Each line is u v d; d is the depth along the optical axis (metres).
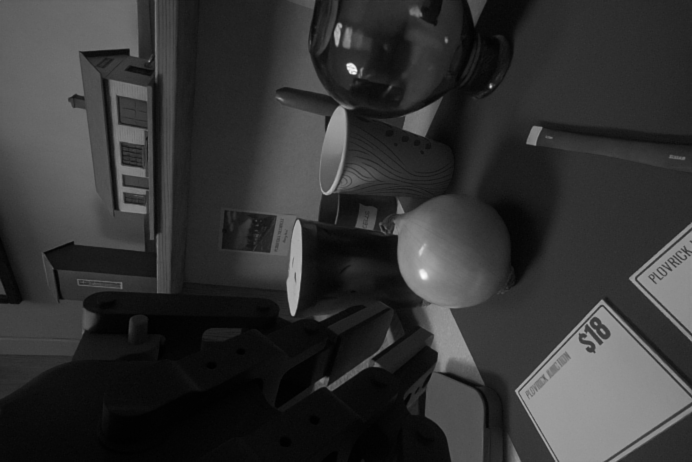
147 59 0.472
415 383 0.120
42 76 0.491
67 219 0.632
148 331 0.112
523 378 0.232
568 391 0.200
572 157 0.219
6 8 0.441
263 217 0.655
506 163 0.273
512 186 0.264
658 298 0.165
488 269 0.223
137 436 0.073
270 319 0.125
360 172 0.308
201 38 0.466
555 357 0.210
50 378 0.084
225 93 0.513
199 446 0.077
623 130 0.192
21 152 0.550
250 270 0.733
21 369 1.036
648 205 0.176
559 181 0.226
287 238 0.694
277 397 0.118
